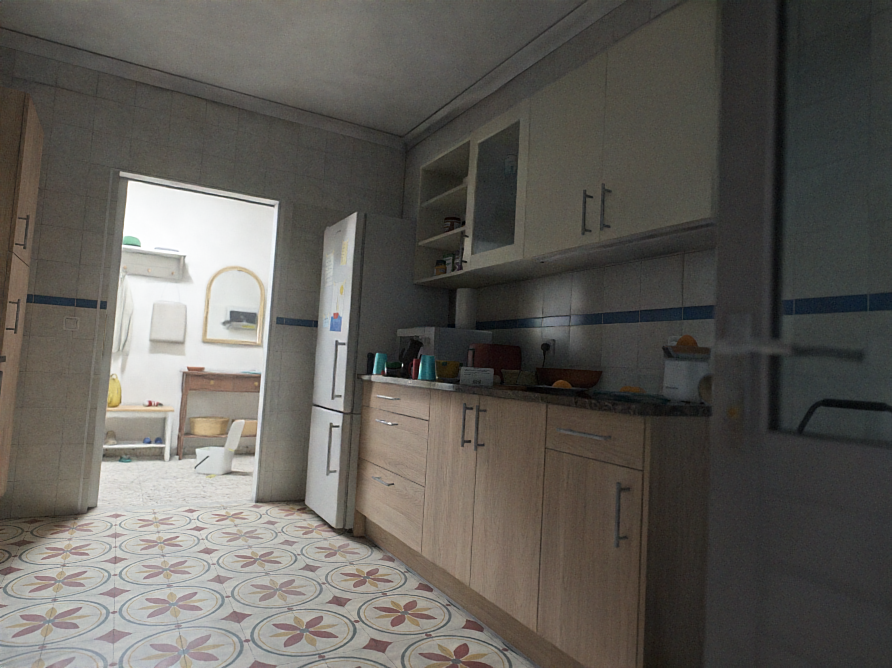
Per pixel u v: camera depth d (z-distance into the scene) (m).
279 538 3.098
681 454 1.555
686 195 1.761
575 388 2.061
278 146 3.963
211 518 3.399
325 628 2.092
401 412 2.803
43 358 3.270
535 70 3.066
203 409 5.532
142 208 5.323
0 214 2.702
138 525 3.182
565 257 2.324
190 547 2.874
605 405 1.590
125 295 5.162
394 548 2.892
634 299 2.341
